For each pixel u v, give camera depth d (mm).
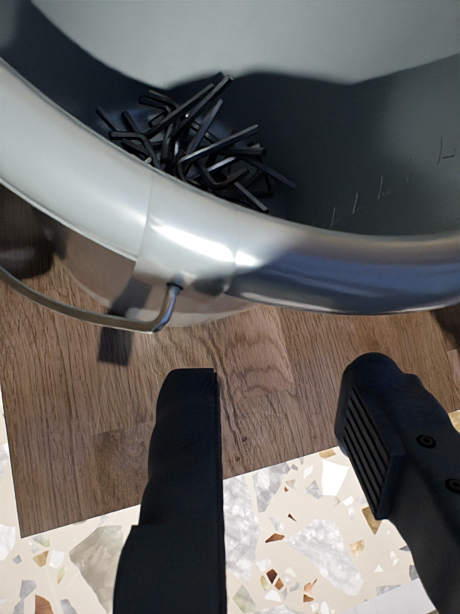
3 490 305
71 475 319
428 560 121
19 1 232
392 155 281
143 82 374
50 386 328
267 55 341
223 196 358
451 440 133
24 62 260
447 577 113
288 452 370
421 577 125
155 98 375
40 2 249
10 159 89
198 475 118
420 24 255
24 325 331
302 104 351
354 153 318
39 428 319
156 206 92
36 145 88
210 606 89
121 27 315
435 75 252
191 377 155
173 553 99
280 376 383
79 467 321
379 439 138
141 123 395
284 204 408
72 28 287
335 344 406
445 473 123
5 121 87
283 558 351
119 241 95
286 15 309
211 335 373
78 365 337
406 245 110
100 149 91
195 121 392
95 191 90
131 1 300
